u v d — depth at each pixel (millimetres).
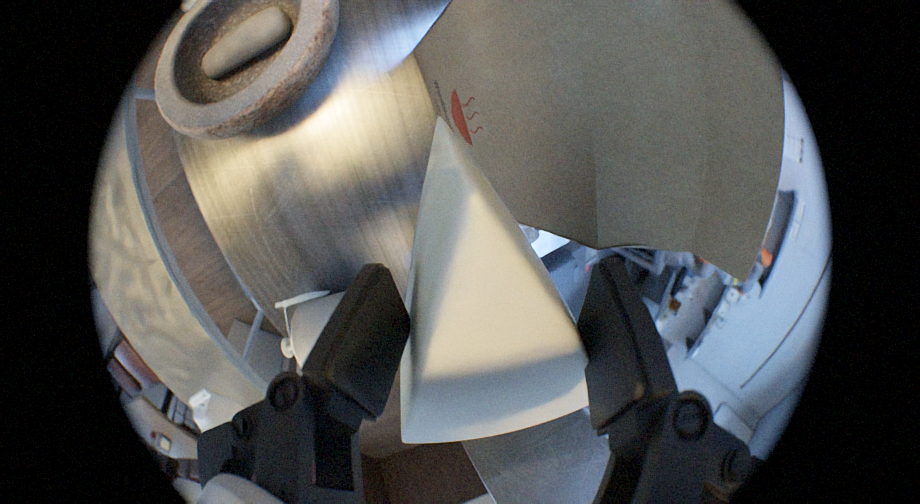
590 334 60
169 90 62
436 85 220
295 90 138
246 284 246
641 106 91
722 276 1079
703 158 85
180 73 67
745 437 773
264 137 196
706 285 1804
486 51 130
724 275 1062
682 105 76
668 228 121
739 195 70
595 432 177
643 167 110
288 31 121
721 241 91
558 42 92
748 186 62
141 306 195
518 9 91
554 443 182
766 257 840
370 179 271
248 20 84
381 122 248
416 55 220
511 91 138
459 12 121
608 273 54
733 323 1459
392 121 253
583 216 152
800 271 579
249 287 250
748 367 1184
